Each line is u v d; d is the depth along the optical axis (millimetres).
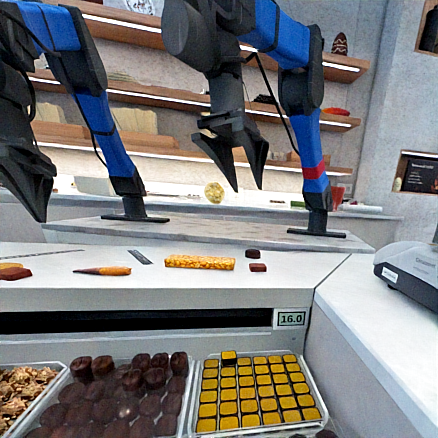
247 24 393
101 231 699
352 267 548
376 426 248
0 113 372
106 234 710
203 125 423
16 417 316
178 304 378
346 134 2233
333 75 1926
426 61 1896
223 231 798
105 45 1697
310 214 847
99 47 1696
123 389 346
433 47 1897
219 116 407
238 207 1546
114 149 701
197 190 2177
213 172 2150
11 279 339
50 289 334
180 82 1853
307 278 452
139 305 367
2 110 373
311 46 529
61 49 492
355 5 1849
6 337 365
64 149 1896
